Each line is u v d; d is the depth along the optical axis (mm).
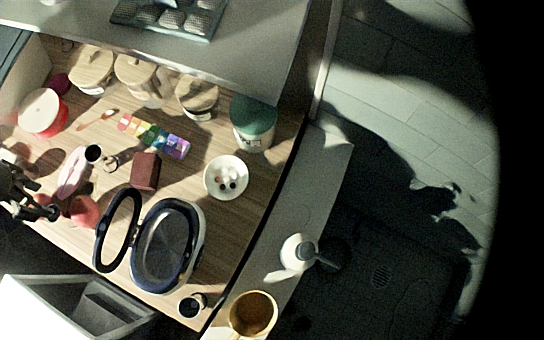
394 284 960
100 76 849
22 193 633
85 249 837
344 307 1029
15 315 1001
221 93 814
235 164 749
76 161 904
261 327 617
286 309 1098
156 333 1560
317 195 705
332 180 699
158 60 370
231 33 341
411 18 275
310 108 672
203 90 724
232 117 655
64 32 427
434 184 555
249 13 339
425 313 848
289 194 732
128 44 384
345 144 705
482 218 462
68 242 859
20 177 668
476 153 348
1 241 2027
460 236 635
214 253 725
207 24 341
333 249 1113
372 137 604
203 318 693
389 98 452
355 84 492
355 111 567
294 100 711
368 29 356
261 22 331
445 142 412
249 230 710
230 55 335
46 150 956
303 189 722
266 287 697
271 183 718
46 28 442
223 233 730
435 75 317
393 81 408
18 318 995
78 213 788
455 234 654
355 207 1098
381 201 878
